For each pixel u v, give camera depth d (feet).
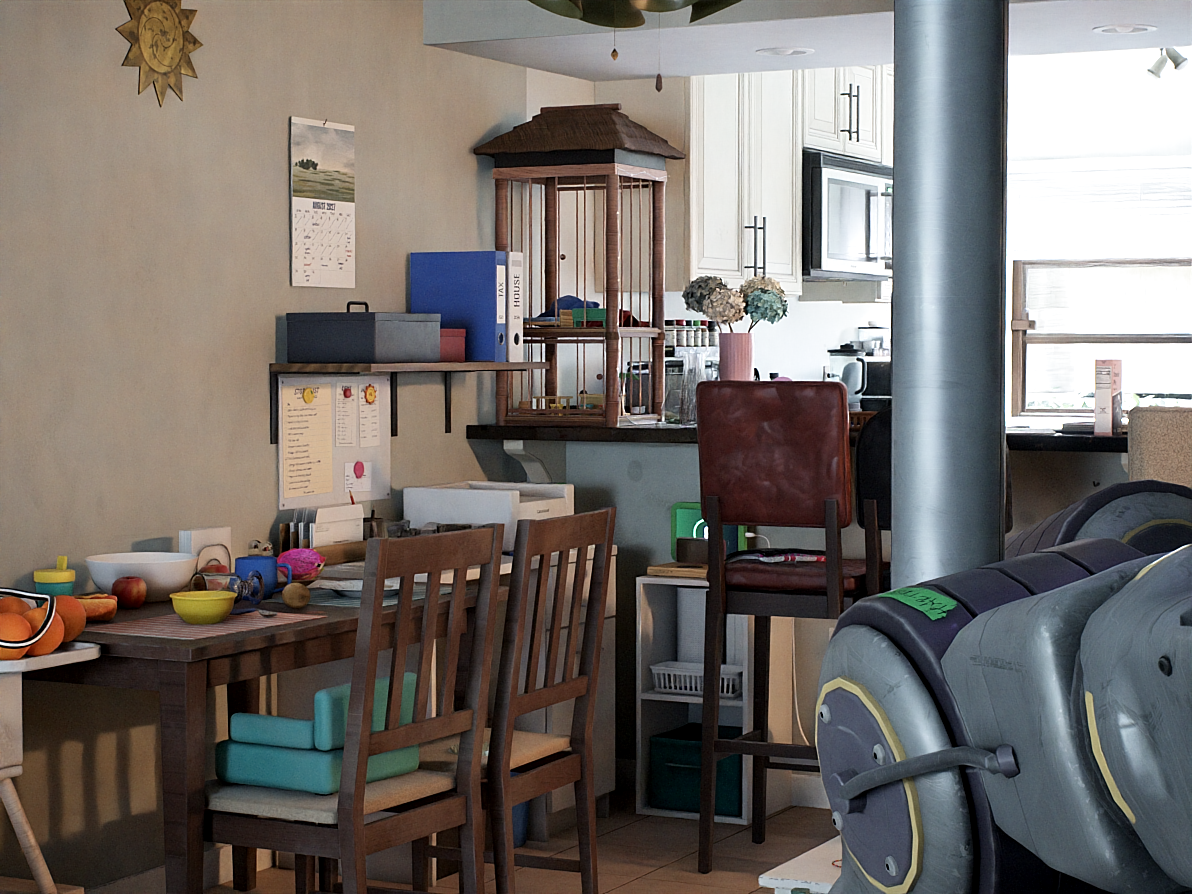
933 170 3.396
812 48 21.092
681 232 23.369
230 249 18.331
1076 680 2.354
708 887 18.230
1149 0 18.171
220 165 18.193
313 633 14.828
